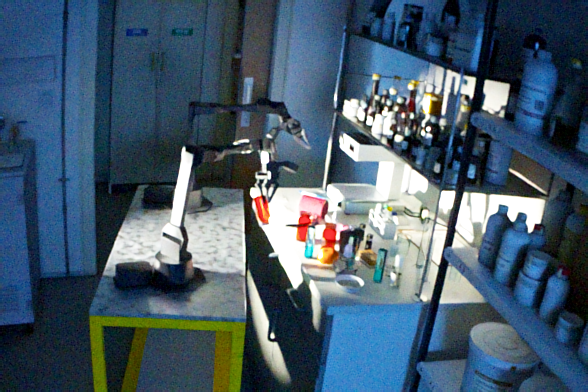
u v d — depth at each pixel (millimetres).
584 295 1525
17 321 3216
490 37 1494
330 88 3588
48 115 3267
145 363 2760
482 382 1838
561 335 1456
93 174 3545
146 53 4453
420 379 2236
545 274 1551
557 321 1466
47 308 3534
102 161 5179
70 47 3075
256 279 2823
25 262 3047
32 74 3064
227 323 2014
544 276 1553
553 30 1805
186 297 2077
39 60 3031
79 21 3002
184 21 4375
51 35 3004
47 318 3449
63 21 2952
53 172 3469
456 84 2452
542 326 1517
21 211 2892
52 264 3794
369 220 2524
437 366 2066
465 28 1610
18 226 2930
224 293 2120
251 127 3678
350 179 3666
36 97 3185
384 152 2475
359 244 2290
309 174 3887
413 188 2943
